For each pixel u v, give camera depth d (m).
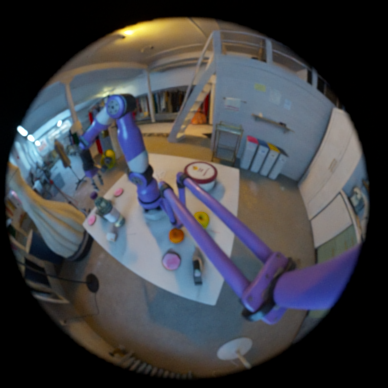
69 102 0.969
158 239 0.400
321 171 0.821
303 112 0.669
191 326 0.496
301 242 0.876
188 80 3.913
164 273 0.315
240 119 1.551
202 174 0.529
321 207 0.784
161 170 0.691
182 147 2.549
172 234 0.368
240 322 0.457
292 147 1.328
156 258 0.351
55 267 0.563
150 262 0.339
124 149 0.226
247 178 1.734
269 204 1.351
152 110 4.995
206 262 0.339
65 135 5.081
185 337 0.399
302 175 1.542
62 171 2.835
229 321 0.493
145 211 0.430
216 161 2.079
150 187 0.352
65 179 2.214
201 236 0.108
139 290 0.736
